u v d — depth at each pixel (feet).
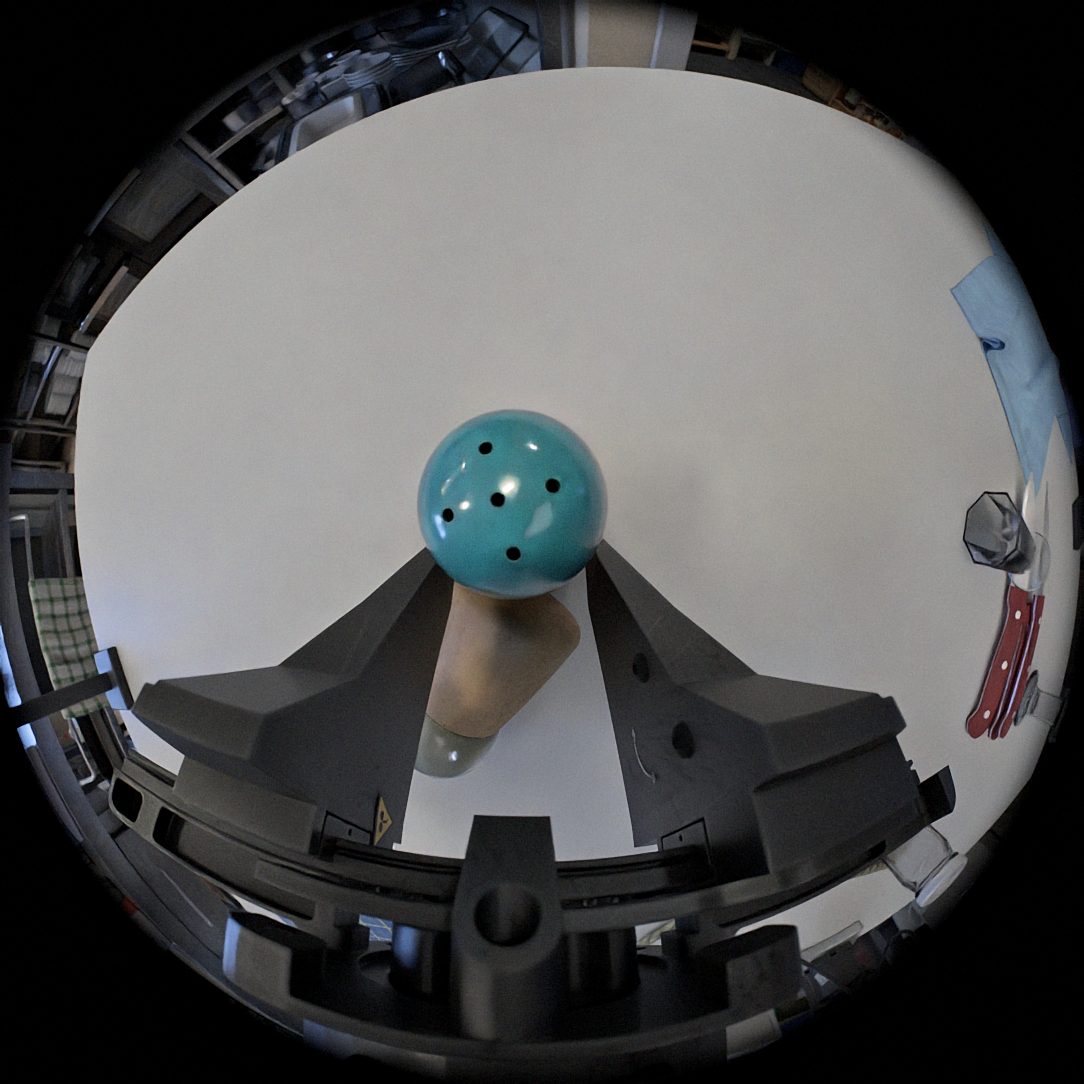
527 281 0.462
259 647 0.527
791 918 0.508
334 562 0.505
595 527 0.222
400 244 0.468
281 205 0.473
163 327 0.509
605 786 0.503
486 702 0.357
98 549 0.566
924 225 0.363
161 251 2.162
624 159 0.431
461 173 0.451
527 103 0.426
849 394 0.439
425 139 0.446
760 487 0.461
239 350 0.497
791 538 0.462
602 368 0.465
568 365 0.468
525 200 0.451
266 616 0.521
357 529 0.500
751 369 0.450
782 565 0.466
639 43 0.569
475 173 0.450
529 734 0.503
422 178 0.456
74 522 1.566
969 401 0.405
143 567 0.546
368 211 0.466
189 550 0.529
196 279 0.496
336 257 0.475
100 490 0.554
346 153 0.456
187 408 0.512
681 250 0.443
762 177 0.411
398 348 0.480
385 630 0.204
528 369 0.471
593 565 0.308
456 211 0.459
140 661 0.570
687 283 0.447
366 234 0.469
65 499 1.120
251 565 0.518
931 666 0.451
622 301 0.456
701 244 0.439
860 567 0.456
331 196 0.466
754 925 0.514
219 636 0.534
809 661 0.471
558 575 0.222
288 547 0.510
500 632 0.331
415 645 0.247
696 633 0.210
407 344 0.479
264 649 0.526
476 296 0.468
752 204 0.422
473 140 0.443
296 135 1.073
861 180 0.376
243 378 0.499
